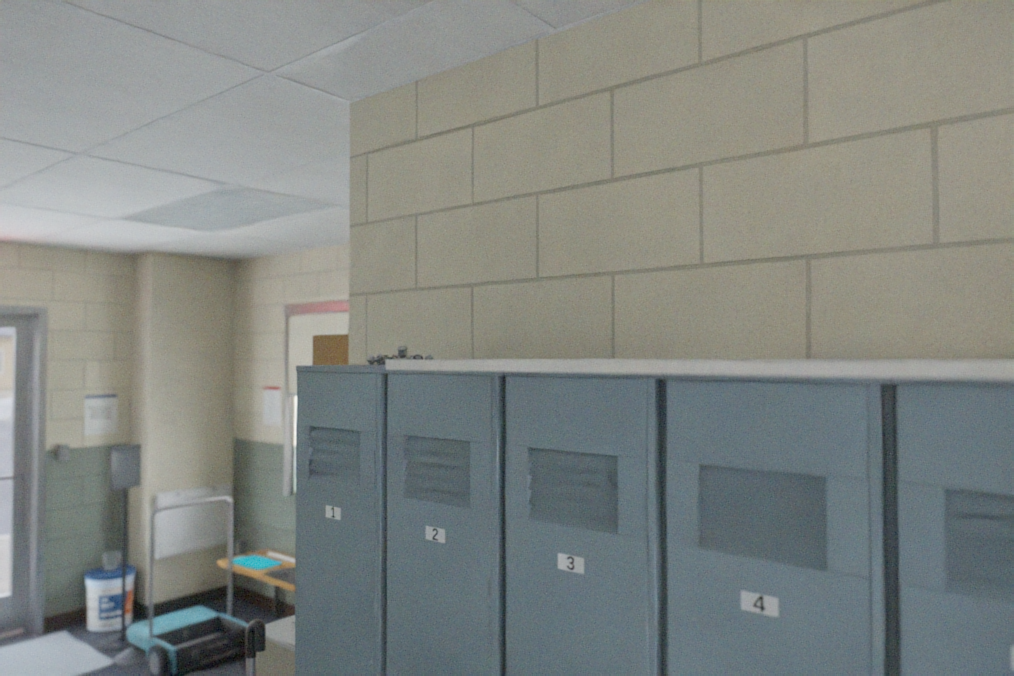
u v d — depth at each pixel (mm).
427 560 1368
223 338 5565
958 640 832
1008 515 805
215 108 2191
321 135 2460
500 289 1763
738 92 1400
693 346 1448
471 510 1301
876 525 888
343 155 2693
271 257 5341
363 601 1480
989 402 818
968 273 1157
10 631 4829
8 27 1652
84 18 1608
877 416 889
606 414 1130
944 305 1177
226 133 2437
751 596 982
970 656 824
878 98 1244
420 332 1934
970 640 825
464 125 1848
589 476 1155
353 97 2099
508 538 1247
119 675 4193
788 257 1334
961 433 834
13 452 4859
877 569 886
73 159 2746
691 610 1036
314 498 1589
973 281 1153
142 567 5132
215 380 5508
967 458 830
